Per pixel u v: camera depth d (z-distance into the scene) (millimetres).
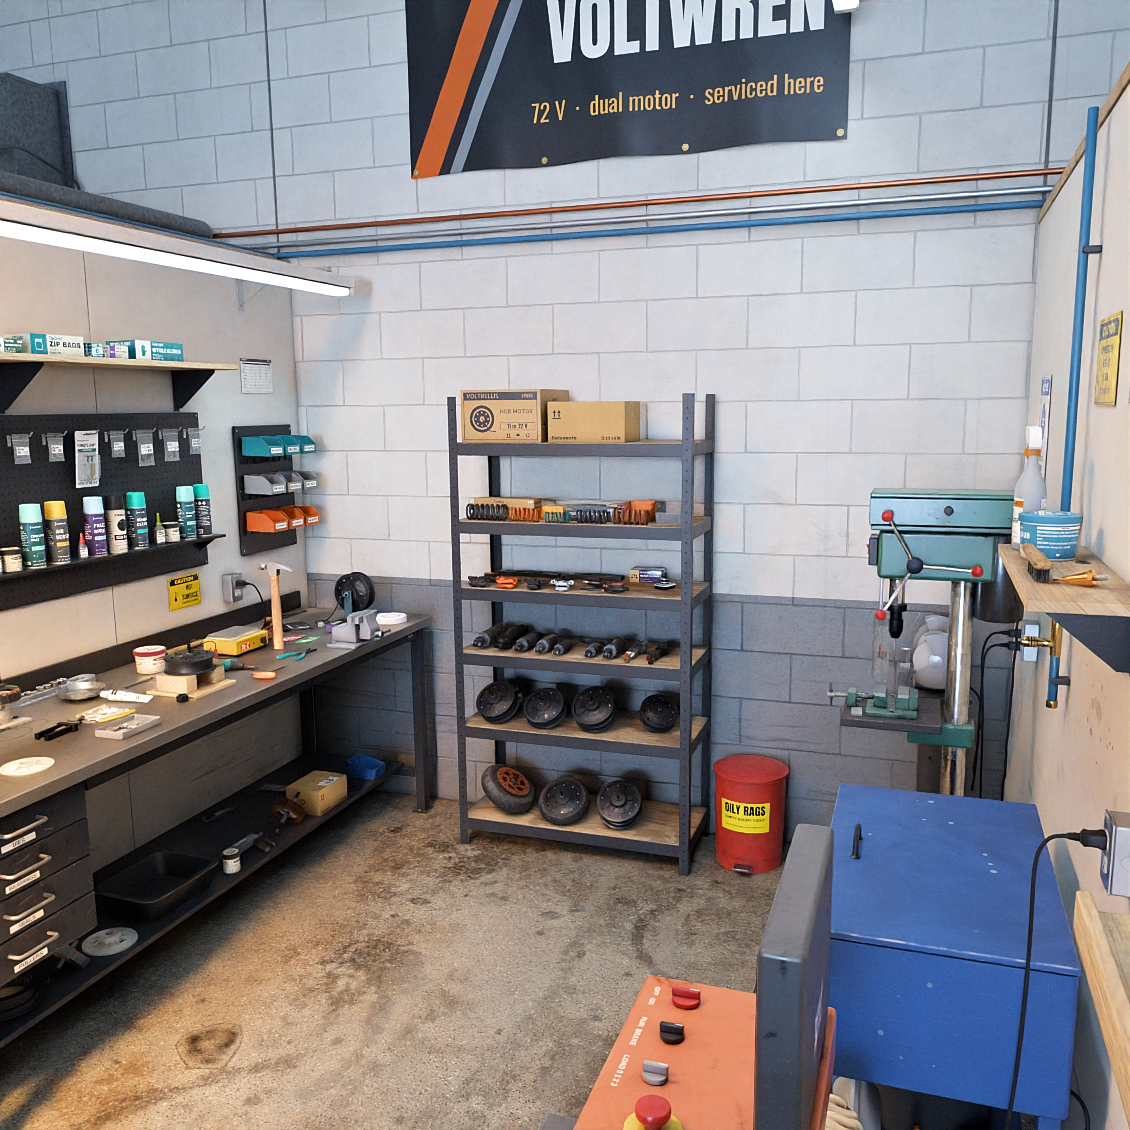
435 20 4173
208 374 3846
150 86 4671
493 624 4503
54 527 3267
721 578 4159
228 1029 3008
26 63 4876
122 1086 2761
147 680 3490
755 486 4053
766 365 3964
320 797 4045
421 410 4482
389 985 3229
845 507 3952
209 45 4539
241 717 3330
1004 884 2011
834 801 4151
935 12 3581
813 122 3762
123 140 4766
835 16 3680
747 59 3798
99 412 3561
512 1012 3078
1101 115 2288
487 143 4176
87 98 4794
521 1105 2669
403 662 4716
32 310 3276
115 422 3602
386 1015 3070
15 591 3234
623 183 4034
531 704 4169
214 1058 2875
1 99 4592
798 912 1107
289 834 3882
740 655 4183
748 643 4164
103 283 3552
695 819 4198
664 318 4066
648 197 4010
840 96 3720
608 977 3261
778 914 1104
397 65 4264
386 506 4616
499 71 4117
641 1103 1157
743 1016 1372
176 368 3715
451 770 4724
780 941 1048
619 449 3778
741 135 3845
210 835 3880
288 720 4724
